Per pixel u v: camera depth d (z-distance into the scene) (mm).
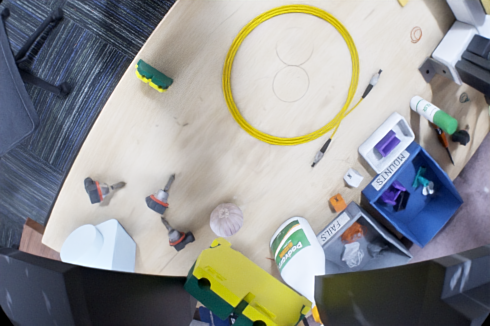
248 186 462
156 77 320
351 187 508
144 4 981
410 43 396
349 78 407
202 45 348
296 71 388
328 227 532
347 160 477
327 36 371
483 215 483
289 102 408
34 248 513
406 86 432
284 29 357
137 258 492
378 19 370
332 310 88
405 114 457
